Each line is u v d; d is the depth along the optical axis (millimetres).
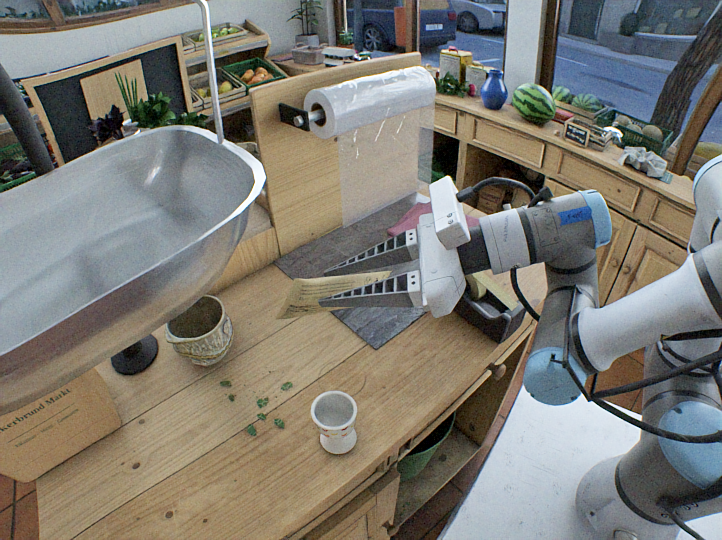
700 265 237
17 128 329
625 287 1551
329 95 559
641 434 363
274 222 713
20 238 322
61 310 284
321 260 751
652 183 1265
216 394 538
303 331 625
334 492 434
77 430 433
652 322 272
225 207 328
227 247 254
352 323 632
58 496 400
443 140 2525
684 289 248
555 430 528
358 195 825
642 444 348
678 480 293
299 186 711
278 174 667
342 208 812
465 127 1891
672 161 1640
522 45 1911
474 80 1960
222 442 481
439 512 1158
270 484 438
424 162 2463
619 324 298
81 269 325
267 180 659
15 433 371
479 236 409
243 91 2434
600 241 373
